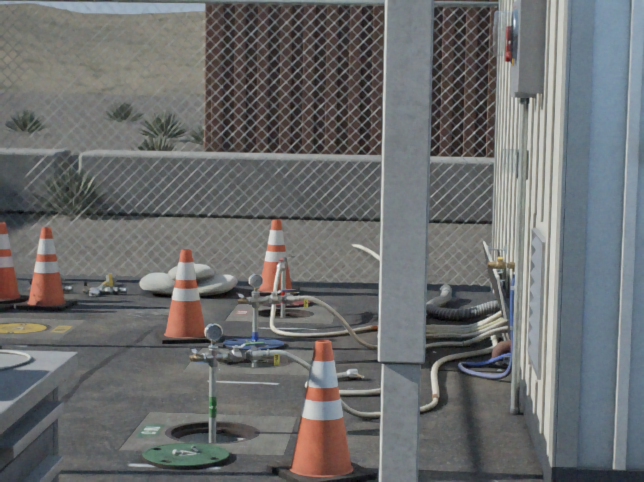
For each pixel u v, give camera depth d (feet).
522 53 17.209
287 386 20.625
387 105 3.524
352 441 17.558
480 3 29.538
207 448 16.912
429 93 3.514
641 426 15.102
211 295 29.080
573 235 14.881
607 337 15.021
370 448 17.239
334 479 15.633
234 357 17.825
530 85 17.245
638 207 14.848
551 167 16.279
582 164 14.793
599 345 15.037
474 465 16.553
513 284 20.674
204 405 19.350
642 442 15.120
